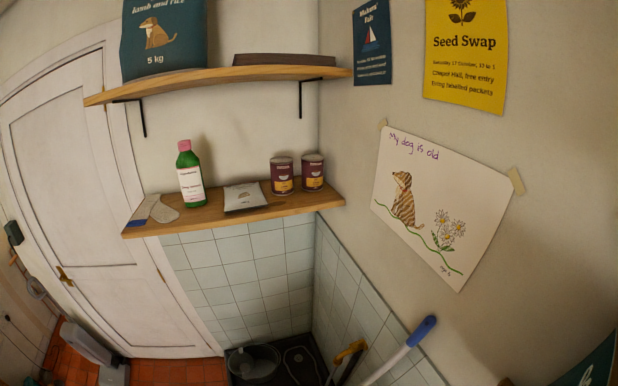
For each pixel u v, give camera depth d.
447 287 0.289
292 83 0.680
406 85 0.334
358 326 0.619
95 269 0.658
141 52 0.350
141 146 0.585
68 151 0.468
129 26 0.312
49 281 0.541
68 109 0.416
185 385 0.922
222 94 0.621
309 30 0.616
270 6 0.542
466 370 0.208
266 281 0.995
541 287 0.124
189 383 0.947
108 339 0.828
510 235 0.182
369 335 0.547
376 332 0.508
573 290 0.077
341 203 0.645
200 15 0.383
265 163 0.766
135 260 0.725
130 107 0.521
